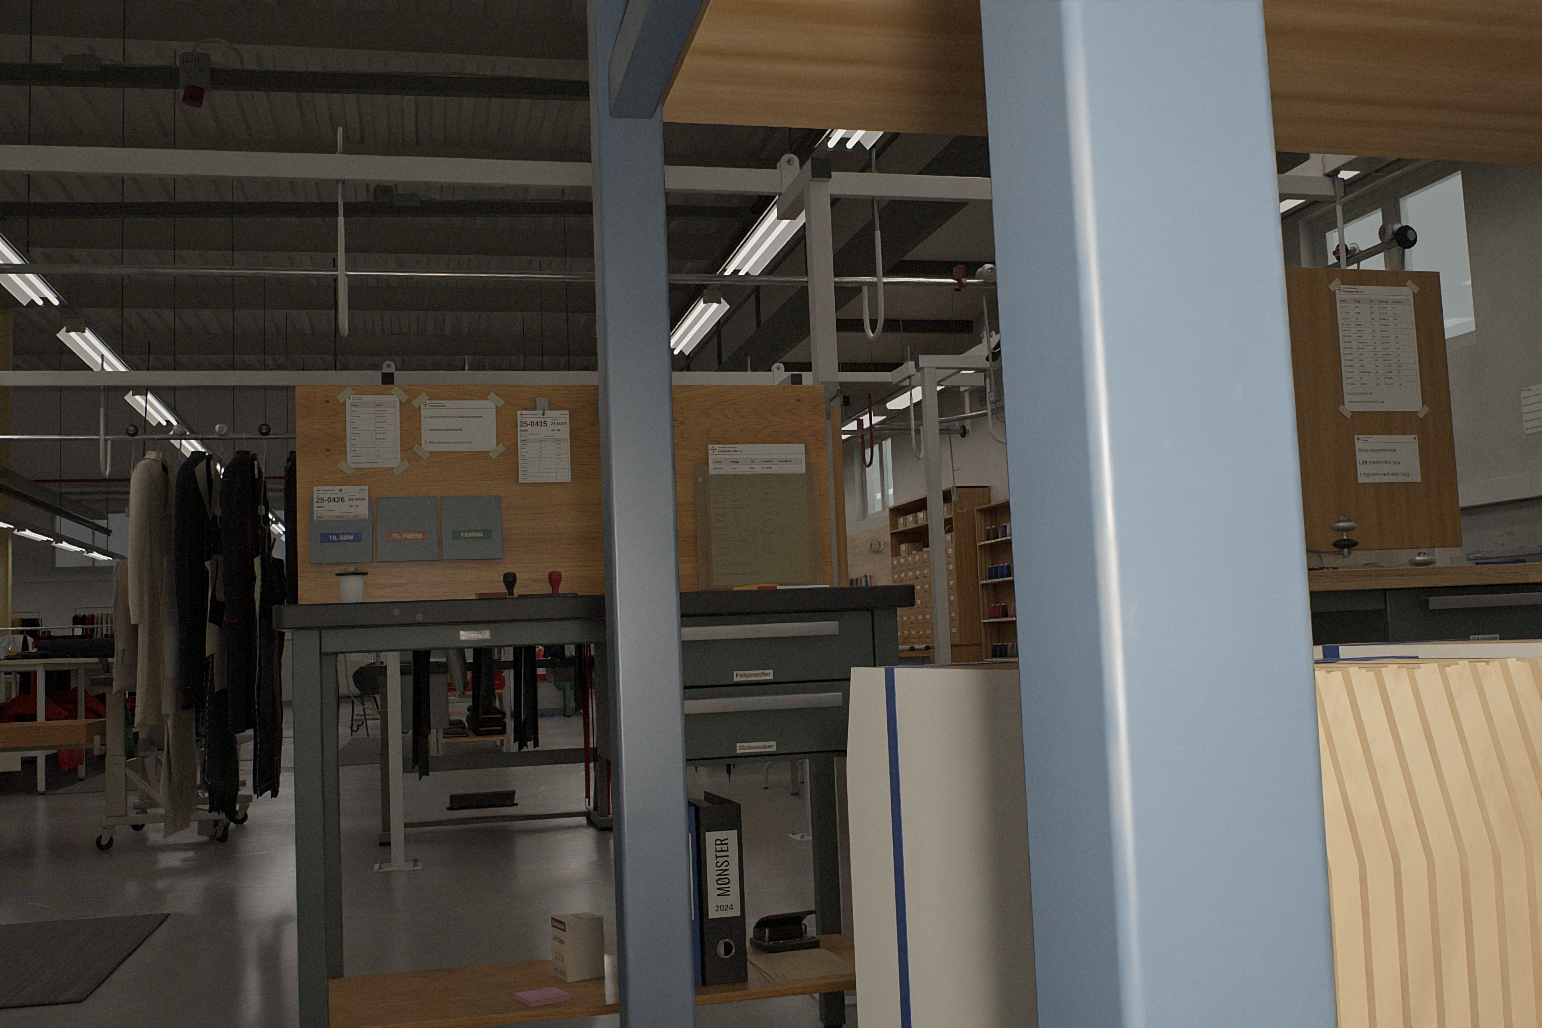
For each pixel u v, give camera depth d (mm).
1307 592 223
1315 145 906
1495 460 6061
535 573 2969
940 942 542
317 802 2352
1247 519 221
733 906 2605
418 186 18027
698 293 9176
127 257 20269
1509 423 5977
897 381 6442
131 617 5532
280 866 5740
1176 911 212
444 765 6439
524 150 16658
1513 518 5966
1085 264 220
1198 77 226
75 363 27076
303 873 2336
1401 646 597
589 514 3007
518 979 2690
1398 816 341
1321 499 3291
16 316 23300
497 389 2986
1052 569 232
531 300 23076
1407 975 335
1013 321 245
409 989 2640
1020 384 243
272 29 12690
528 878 5196
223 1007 3391
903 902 582
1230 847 215
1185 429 220
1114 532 216
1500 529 6041
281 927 4405
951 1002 532
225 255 20628
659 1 640
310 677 2367
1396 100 831
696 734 2511
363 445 2911
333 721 2807
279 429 28292
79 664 10599
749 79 765
